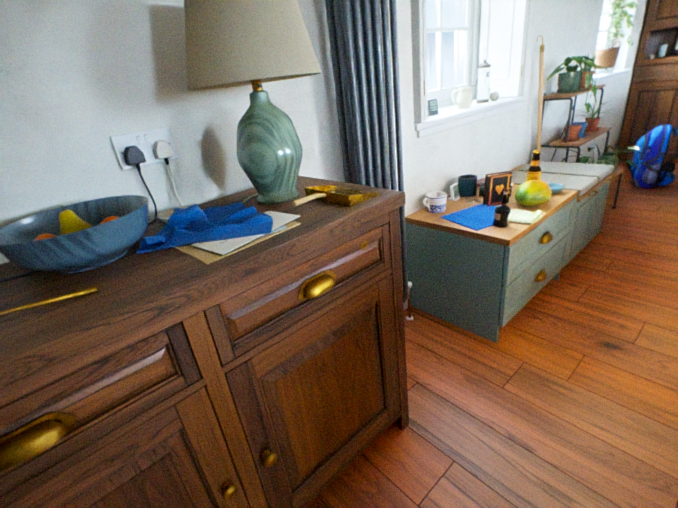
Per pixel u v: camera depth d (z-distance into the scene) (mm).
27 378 505
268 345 779
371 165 1340
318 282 809
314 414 943
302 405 903
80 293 594
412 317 1864
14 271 751
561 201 1689
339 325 918
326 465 1035
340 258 863
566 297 1866
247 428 799
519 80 2161
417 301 1917
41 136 814
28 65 772
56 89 811
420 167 1757
